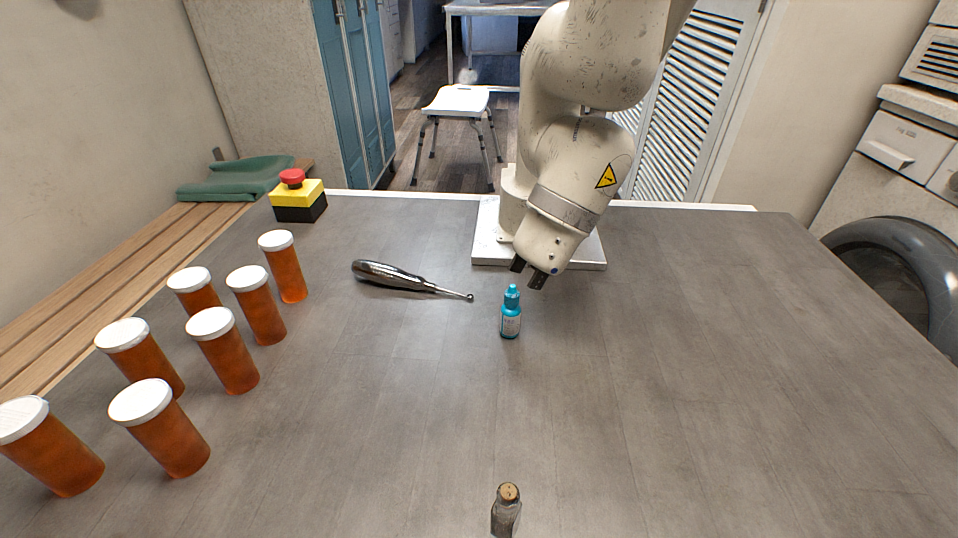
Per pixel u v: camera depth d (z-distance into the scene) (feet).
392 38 14.422
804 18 2.870
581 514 1.105
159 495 1.143
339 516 1.100
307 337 1.627
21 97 3.141
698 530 1.074
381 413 1.353
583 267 1.973
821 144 3.379
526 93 1.322
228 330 1.266
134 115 4.107
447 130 10.969
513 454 1.240
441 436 1.287
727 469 1.204
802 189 3.625
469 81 15.540
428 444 1.266
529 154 1.424
